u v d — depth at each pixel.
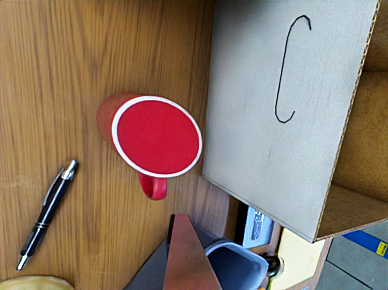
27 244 0.233
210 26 0.288
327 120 0.182
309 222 0.207
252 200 0.266
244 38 0.247
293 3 0.195
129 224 0.305
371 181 0.549
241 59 0.255
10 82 0.194
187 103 0.302
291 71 0.204
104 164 0.261
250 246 0.460
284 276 0.645
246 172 0.269
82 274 0.286
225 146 0.296
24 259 0.235
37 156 0.221
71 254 0.270
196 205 0.368
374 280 2.011
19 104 0.202
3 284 0.233
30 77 0.201
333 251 2.298
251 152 0.258
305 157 0.202
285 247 0.592
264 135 0.239
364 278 2.076
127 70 0.246
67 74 0.216
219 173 0.315
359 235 2.075
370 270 2.034
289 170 0.218
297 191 0.213
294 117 0.207
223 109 0.291
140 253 0.330
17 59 0.192
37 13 0.191
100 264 0.297
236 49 0.259
